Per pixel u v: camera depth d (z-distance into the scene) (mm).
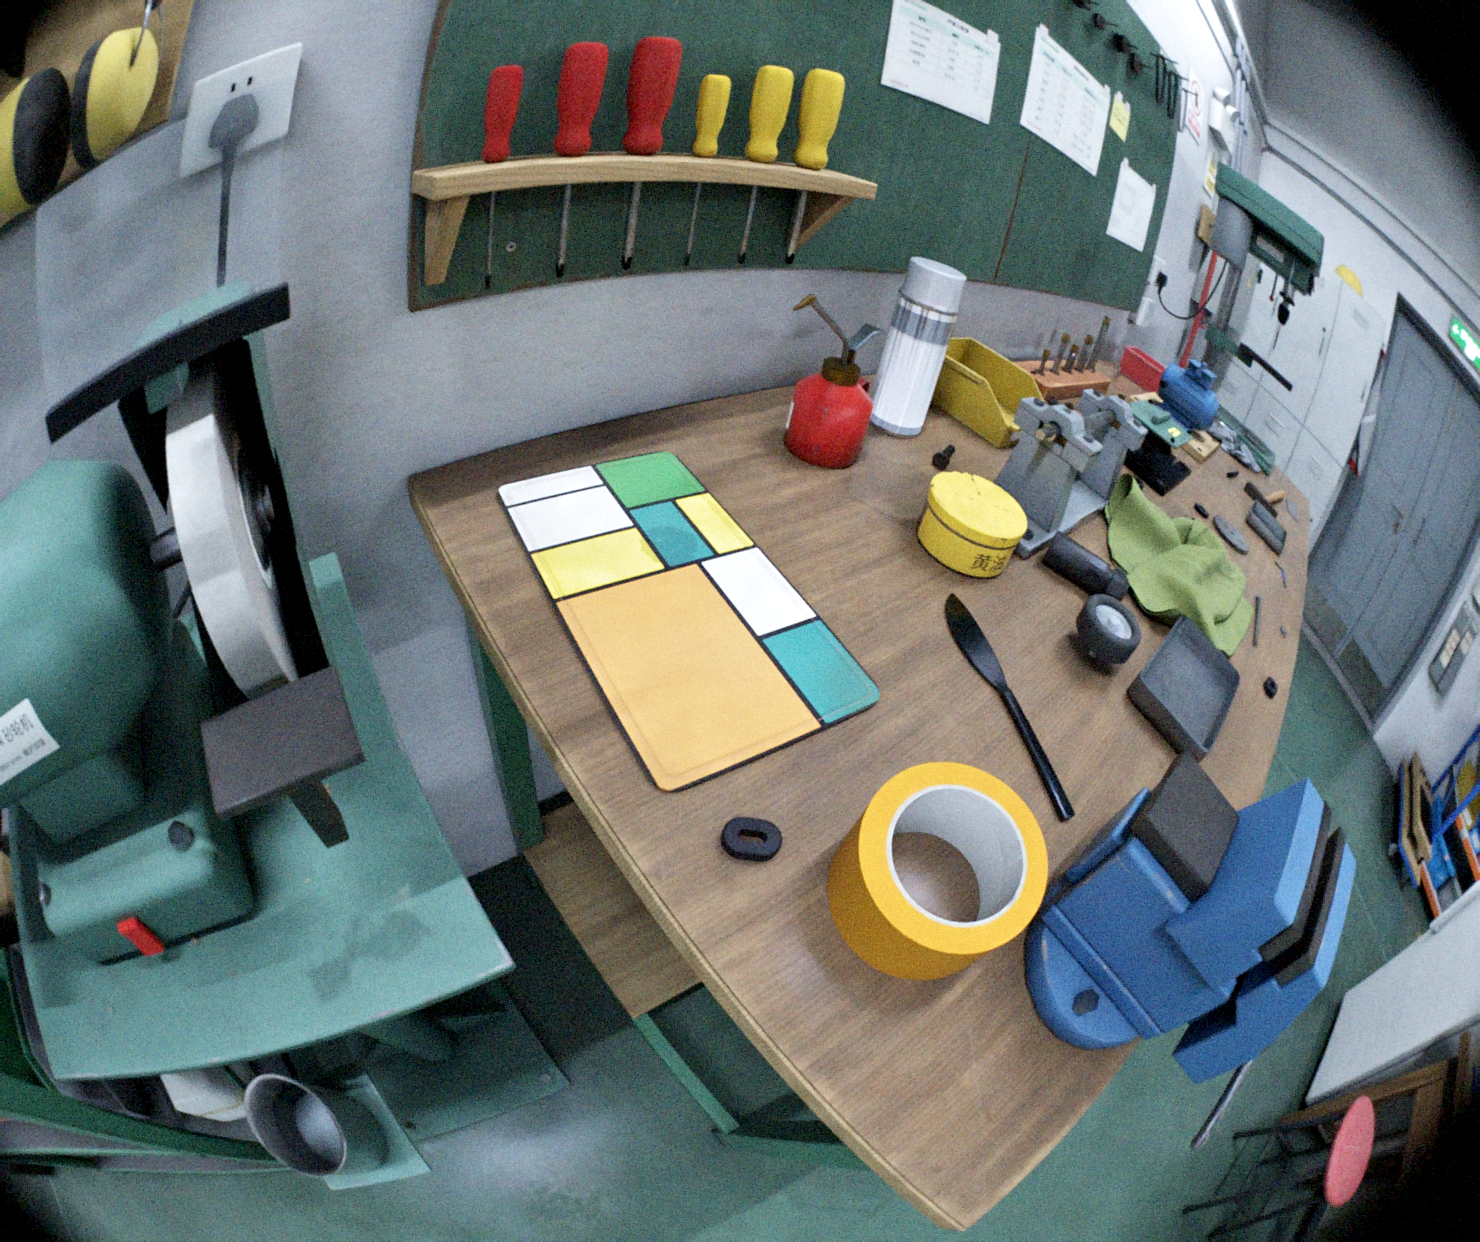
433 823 298
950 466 659
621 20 292
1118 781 394
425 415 501
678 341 608
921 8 359
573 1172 706
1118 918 245
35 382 190
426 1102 737
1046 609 515
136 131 117
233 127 177
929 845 350
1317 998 789
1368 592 1743
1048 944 284
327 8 162
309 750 172
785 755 383
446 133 308
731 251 525
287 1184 481
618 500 526
